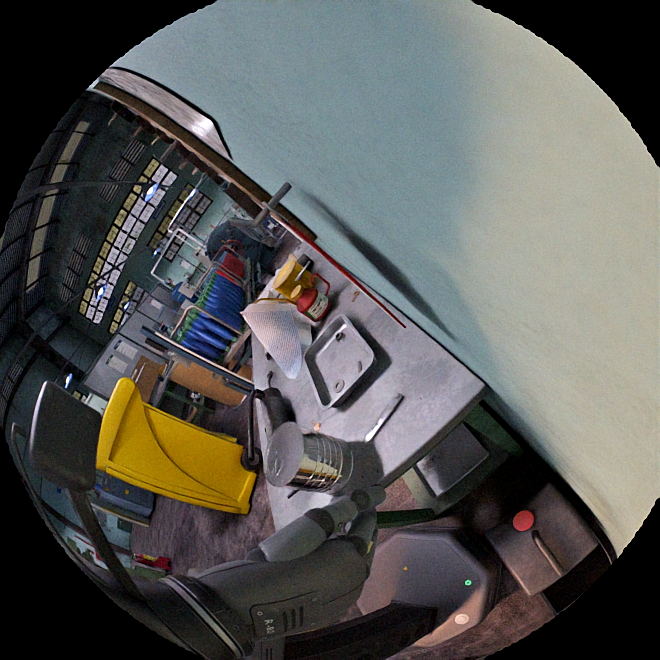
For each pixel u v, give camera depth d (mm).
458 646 369
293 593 82
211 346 1842
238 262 3158
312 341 673
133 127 5831
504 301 67
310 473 325
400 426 365
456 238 60
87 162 5480
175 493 1358
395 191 63
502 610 423
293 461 330
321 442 362
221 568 83
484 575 465
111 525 4331
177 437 1516
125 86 123
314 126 57
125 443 1224
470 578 484
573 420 89
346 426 439
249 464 1822
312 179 114
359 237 163
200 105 101
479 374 298
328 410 493
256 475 1842
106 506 2937
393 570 653
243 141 133
